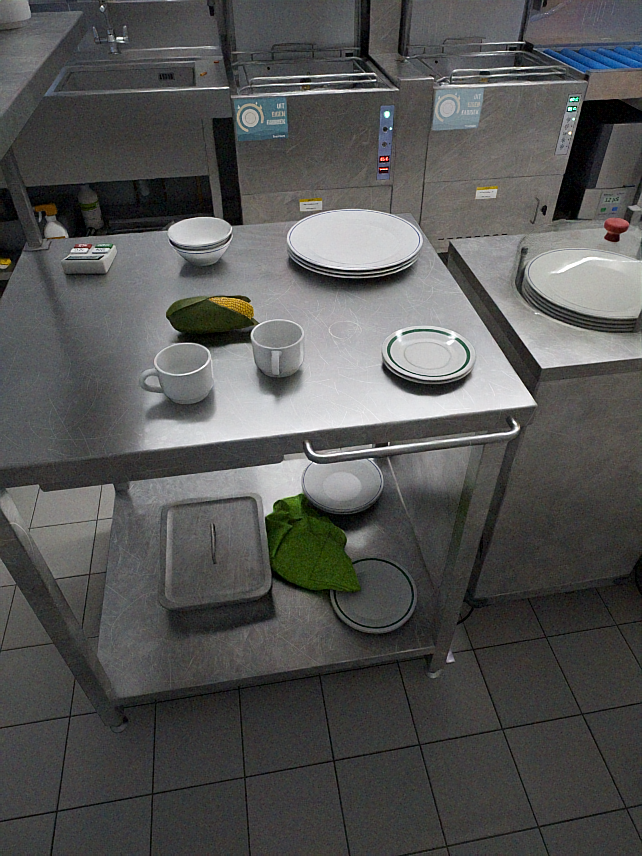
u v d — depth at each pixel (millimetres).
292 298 1091
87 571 1719
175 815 1270
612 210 2883
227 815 1270
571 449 1123
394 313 1054
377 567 1509
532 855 1217
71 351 970
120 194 3298
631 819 1265
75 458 793
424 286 1123
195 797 1295
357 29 2720
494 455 959
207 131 2389
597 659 1524
